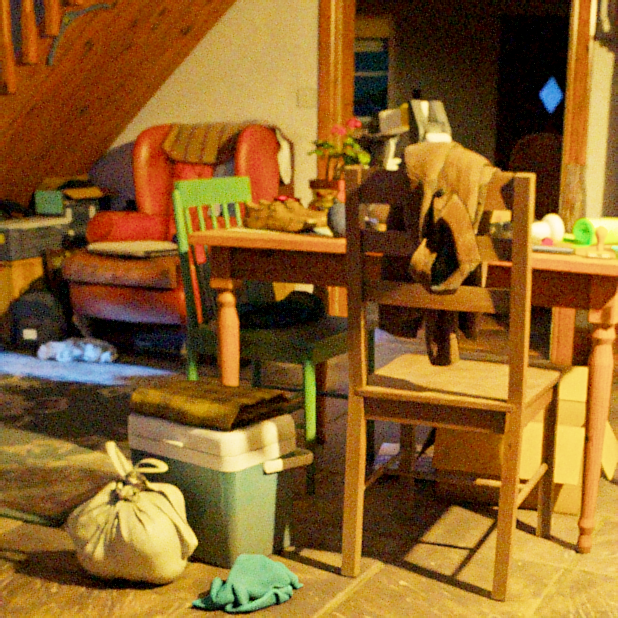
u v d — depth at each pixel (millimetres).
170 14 4629
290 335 3013
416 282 2300
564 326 4879
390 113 2825
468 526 2924
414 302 2296
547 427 2740
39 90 4484
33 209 5492
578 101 4493
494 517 2995
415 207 2121
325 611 2405
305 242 2685
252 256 2814
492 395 2406
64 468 3260
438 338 2342
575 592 2536
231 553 2580
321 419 3569
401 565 2656
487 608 2439
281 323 3111
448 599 2478
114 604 2395
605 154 4553
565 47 8544
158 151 4997
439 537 2840
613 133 4508
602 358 2556
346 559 2565
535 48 8635
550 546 2809
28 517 2858
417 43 8971
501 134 9000
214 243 2782
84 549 2429
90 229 4902
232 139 4900
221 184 3168
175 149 5049
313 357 2971
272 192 5009
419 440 3686
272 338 2983
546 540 2846
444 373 2603
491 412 2368
